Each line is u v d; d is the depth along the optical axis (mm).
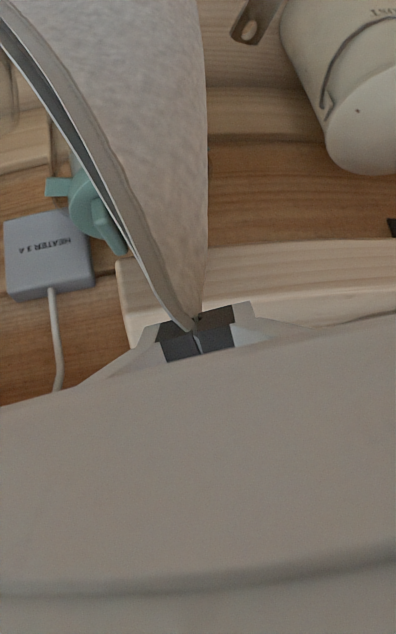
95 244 366
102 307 363
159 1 89
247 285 137
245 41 237
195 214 101
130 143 90
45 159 355
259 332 73
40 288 331
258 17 211
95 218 229
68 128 97
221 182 377
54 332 332
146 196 91
